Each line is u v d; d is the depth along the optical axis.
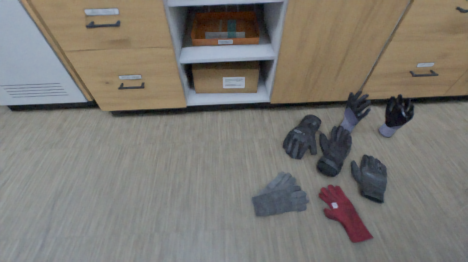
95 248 0.840
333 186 0.968
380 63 1.043
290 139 1.120
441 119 1.236
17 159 1.119
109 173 1.054
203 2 0.836
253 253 0.818
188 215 0.915
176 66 1.009
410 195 0.951
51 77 1.134
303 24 0.885
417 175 1.013
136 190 0.994
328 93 1.175
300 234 0.857
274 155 1.102
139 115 1.309
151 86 1.091
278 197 0.932
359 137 1.165
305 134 1.120
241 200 0.952
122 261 0.810
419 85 1.158
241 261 0.802
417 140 1.144
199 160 1.092
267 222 0.890
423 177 1.005
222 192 0.978
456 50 1.006
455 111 1.275
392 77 1.110
